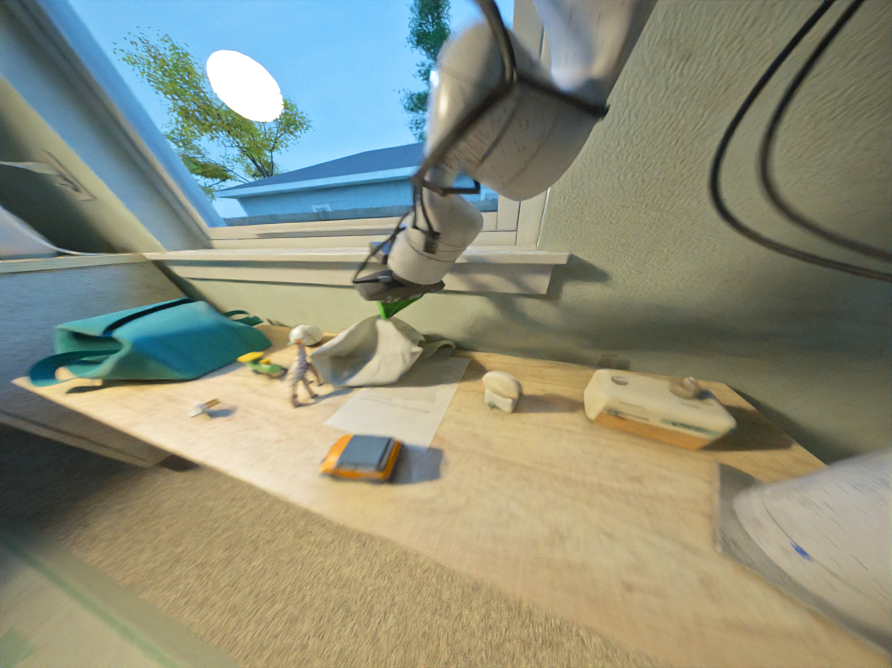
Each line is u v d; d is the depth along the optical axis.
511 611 0.448
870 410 0.341
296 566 0.518
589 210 0.274
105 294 0.556
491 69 0.098
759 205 0.231
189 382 0.406
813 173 0.207
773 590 0.157
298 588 0.486
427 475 0.238
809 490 0.153
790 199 0.222
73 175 0.493
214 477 0.718
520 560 0.175
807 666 0.130
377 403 0.342
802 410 0.373
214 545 0.558
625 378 0.279
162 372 0.386
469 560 0.175
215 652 0.412
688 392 0.236
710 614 0.148
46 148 0.462
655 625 0.144
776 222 0.235
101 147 0.474
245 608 0.462
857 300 0.259
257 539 0.567
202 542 0.564
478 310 0.426
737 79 0.186
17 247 0.487
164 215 0.570
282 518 0.608
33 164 0.463
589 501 0.211
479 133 0.117
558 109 0.116
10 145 0.486
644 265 0.297
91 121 0.459
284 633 0.431
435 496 0.219
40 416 0.505
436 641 0.418
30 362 0.484
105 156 0.480
